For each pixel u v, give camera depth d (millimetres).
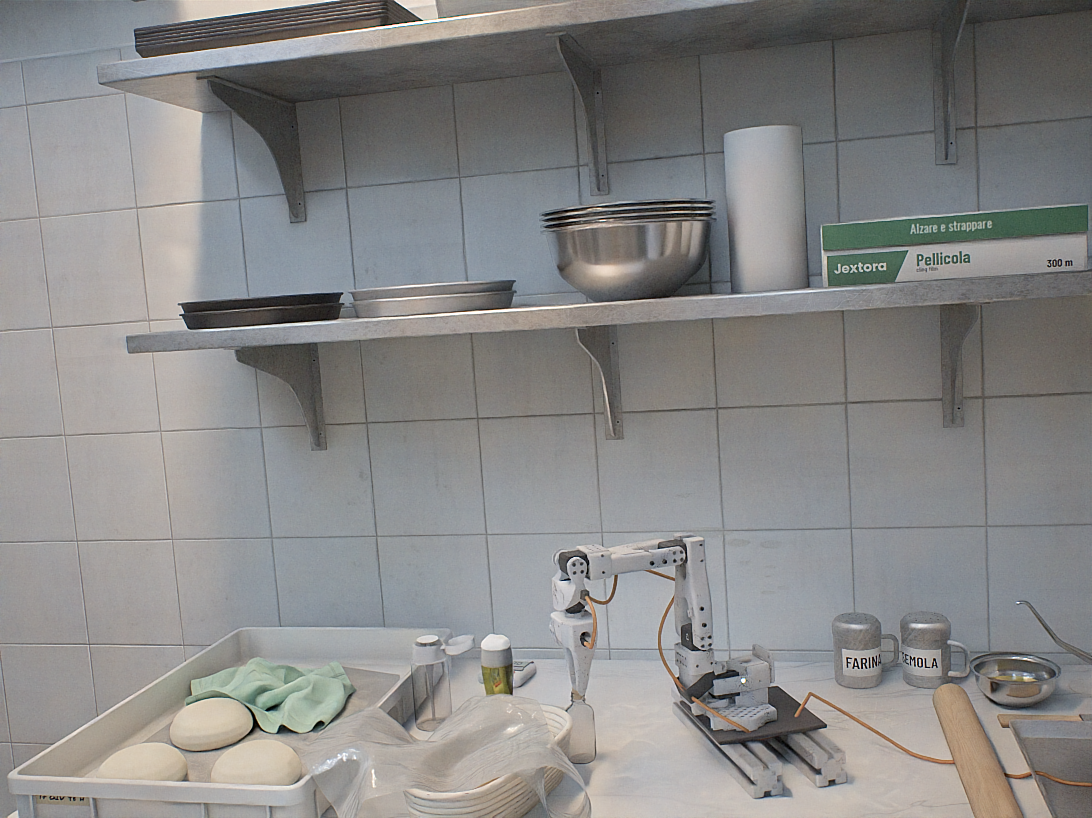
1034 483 1665
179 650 2040
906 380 1689
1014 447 1665
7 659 2130
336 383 1904
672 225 1498
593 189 1757
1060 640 1575
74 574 2072
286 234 1892
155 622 2045
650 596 1823
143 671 2063
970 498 1689
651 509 1804
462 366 1848
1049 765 1335
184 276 1945
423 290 1563
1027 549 1679
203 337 1619
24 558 2093
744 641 1796
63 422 2039
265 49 1543
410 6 1794
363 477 1914
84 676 2095
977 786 1208
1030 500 1669
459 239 1823
